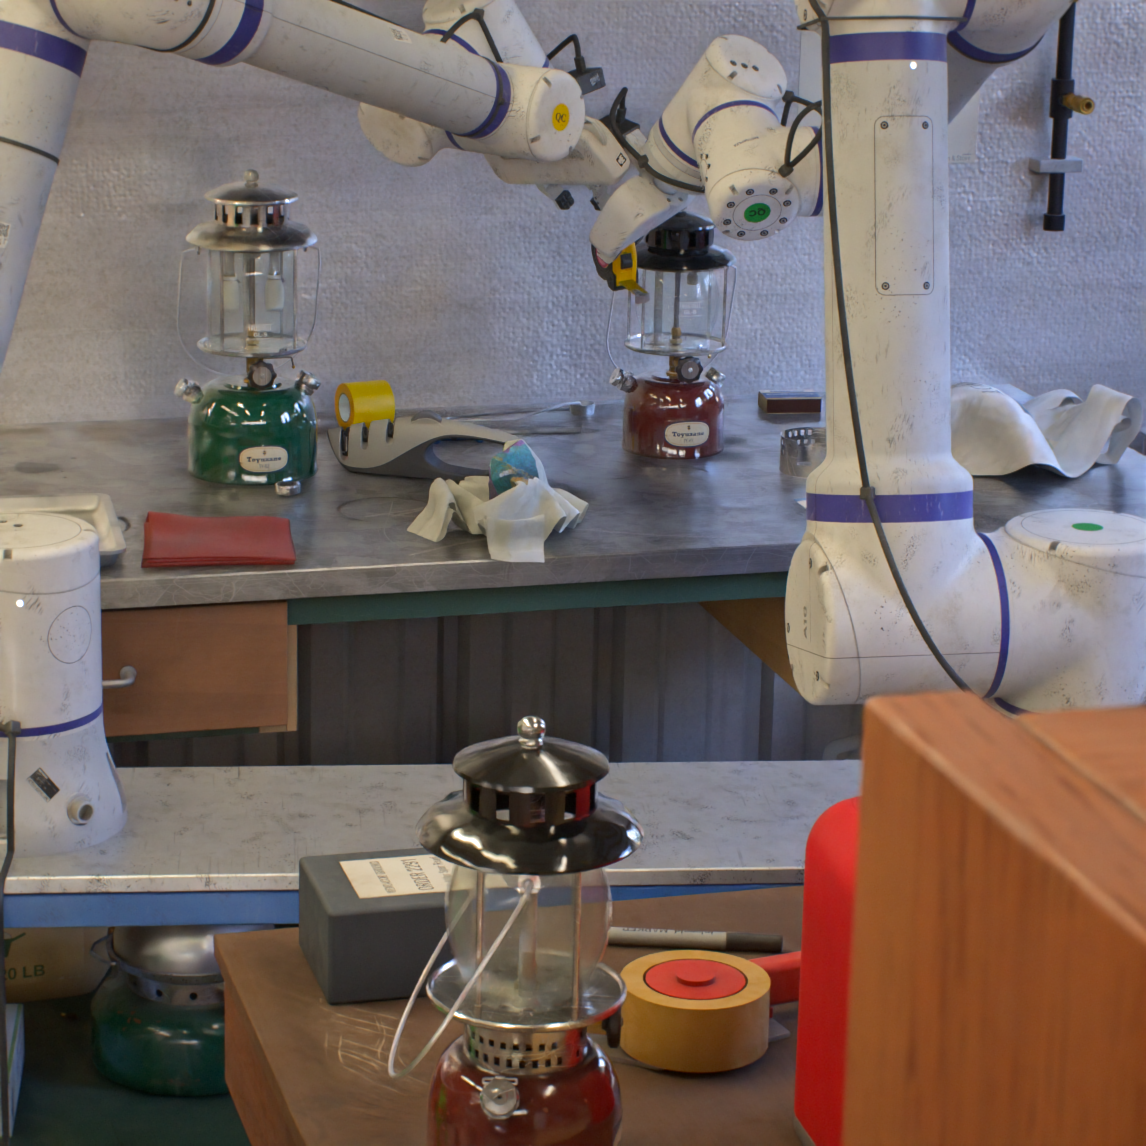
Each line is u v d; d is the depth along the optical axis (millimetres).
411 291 4143
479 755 1992
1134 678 2981
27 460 3861
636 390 3946
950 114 3244
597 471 3867
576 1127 2012
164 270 4048
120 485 3751
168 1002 3767
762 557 3553
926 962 460
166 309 4063
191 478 3791
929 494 2914
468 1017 1993
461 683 4484
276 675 3450
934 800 453
